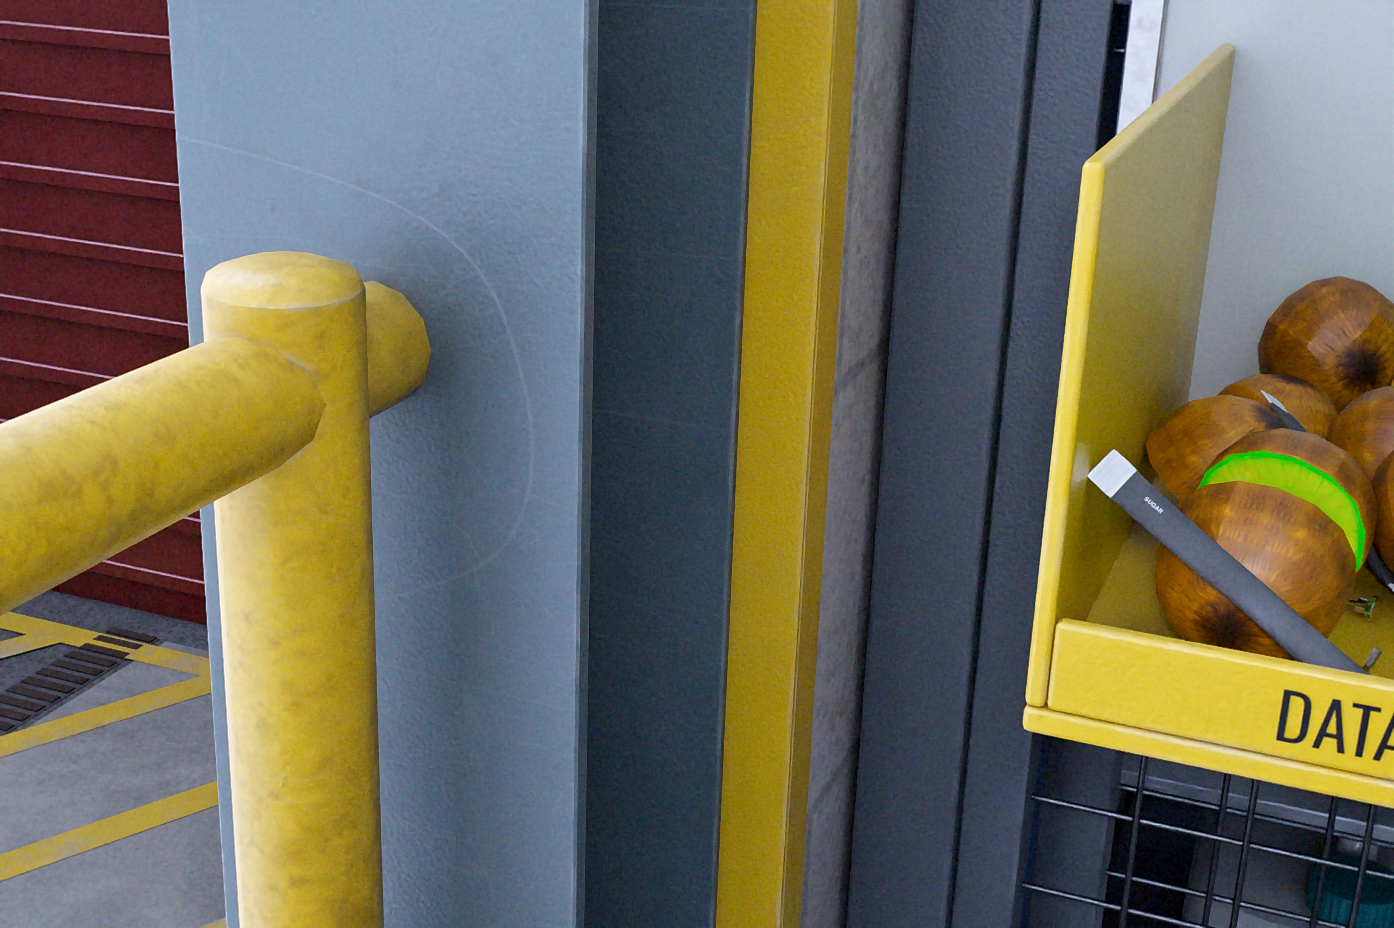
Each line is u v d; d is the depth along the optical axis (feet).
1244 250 2.362
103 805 14.701
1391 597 1.905
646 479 2.408
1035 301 2.535
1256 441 1.833
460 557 1.990
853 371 2.519
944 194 2.503
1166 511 1.641
